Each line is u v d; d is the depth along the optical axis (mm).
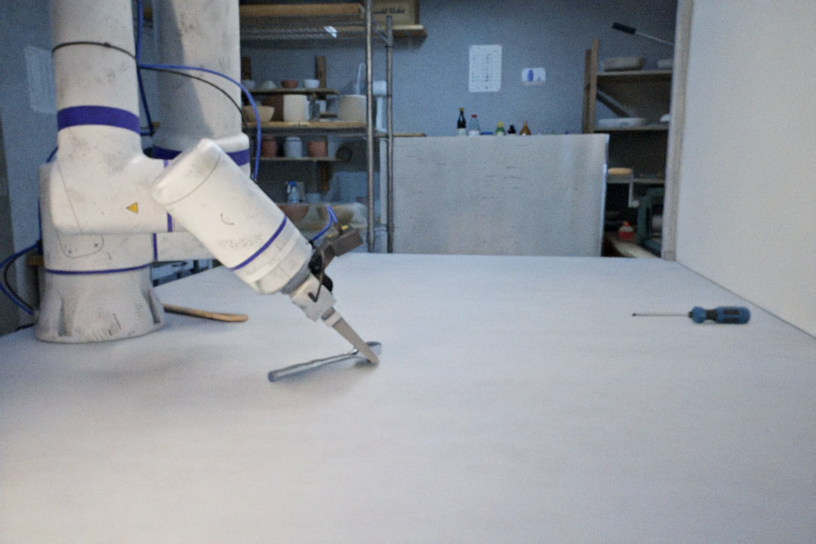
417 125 4767
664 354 1045
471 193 3109
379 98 4586
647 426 753
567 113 4616
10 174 3202
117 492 603
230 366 978
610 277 1789
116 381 915
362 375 930
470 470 639
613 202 4655
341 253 917
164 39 1089
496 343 1103
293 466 649
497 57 4628
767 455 684
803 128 1226
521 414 784
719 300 1478
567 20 4535
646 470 644
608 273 1859
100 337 1119
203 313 1296
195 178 804
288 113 2553
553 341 1118
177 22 1072
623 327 1221
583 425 753
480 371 949
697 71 1930
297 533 532
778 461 671
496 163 3071
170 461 664
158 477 630
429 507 570
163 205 828
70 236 1110
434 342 1108
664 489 607
